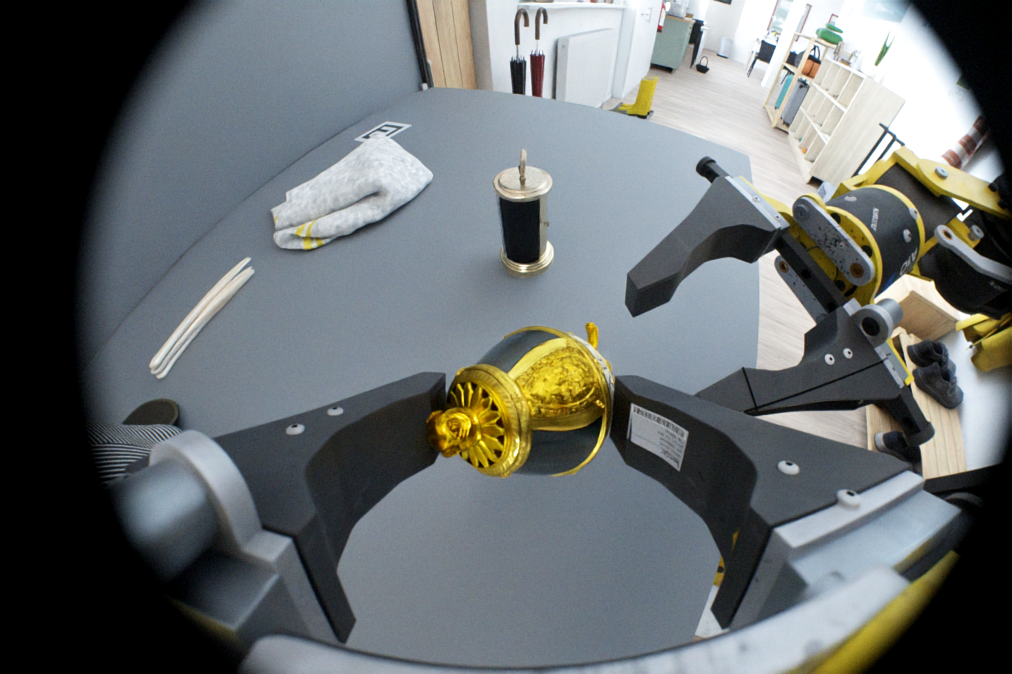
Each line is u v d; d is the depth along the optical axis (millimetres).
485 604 151
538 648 135
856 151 1516
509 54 1068
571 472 103
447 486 196
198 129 283
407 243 333
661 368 253
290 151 463
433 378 94
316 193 334
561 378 89
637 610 149
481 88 1115
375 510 181
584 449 94
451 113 569
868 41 1413
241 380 226
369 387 235
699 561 165
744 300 298
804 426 891
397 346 258
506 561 169
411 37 572
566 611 150
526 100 612
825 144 1797
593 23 1592
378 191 351
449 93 660
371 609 140
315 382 233
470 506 189
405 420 75
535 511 189
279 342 254
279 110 400
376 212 339
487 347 261
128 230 233
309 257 322
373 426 63
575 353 100
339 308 280
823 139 1679
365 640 126
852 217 90
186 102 245
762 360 1050
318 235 322
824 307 106
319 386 232
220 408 207
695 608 146
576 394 89
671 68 3914
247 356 242
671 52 3359
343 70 475
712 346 266
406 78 633
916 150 1004
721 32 6095
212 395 213
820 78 1872
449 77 933
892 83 1179
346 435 54
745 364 255
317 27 371
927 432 64
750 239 121
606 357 258
